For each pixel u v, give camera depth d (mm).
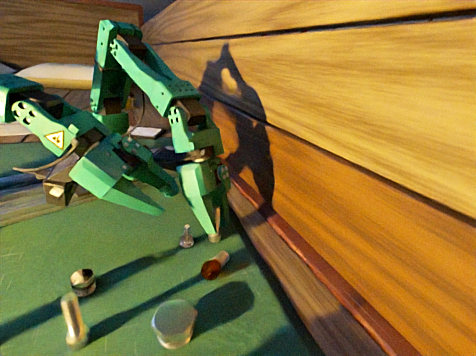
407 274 226
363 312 276
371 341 253
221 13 543
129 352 226
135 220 404
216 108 625
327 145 300
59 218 394
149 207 292
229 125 562
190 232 386
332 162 295
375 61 235
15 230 362
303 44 321
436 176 198
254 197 492
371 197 252
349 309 283
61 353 222
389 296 244
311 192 334
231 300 282
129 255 334
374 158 245
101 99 414
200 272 316
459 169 184
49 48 1862
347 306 286
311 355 235
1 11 1697
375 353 242
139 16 1977
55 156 610
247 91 470
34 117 241
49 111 254
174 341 224
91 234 366
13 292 272
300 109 338
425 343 217
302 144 343
